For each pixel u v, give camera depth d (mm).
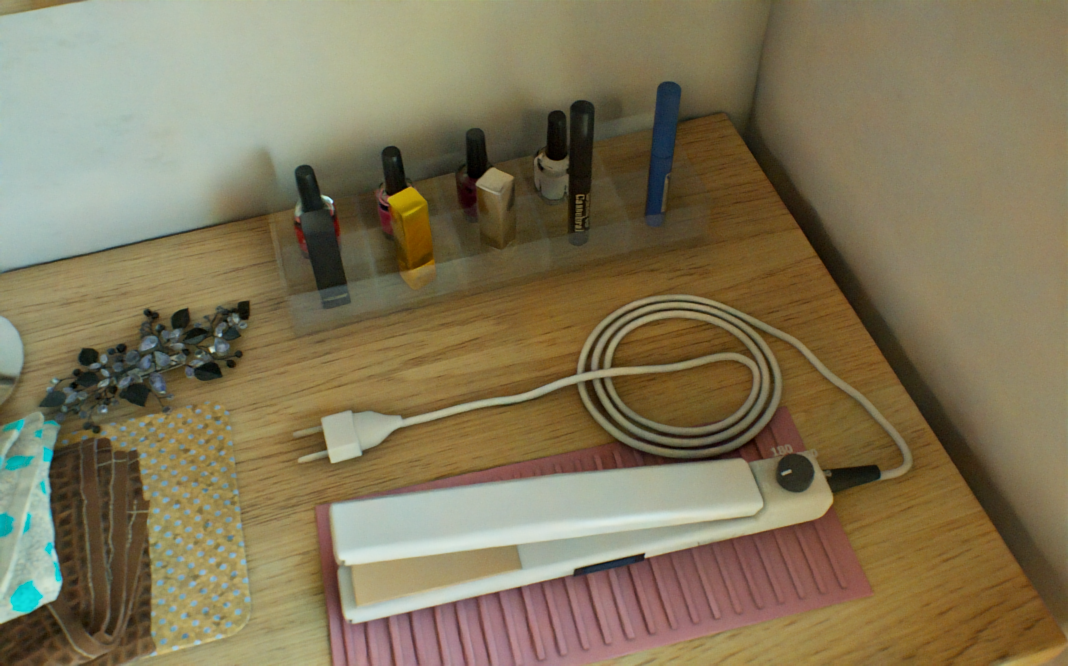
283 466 645
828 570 596
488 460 646
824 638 573
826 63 727
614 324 706
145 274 745
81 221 741
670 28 773
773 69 806
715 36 792
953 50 588
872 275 735
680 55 796
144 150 712
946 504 624
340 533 520
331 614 582
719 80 828
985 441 650
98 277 744
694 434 647
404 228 679
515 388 680
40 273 747
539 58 757
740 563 597
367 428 647
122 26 640
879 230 712
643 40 774
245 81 696
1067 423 570
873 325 751
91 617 559
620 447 648
